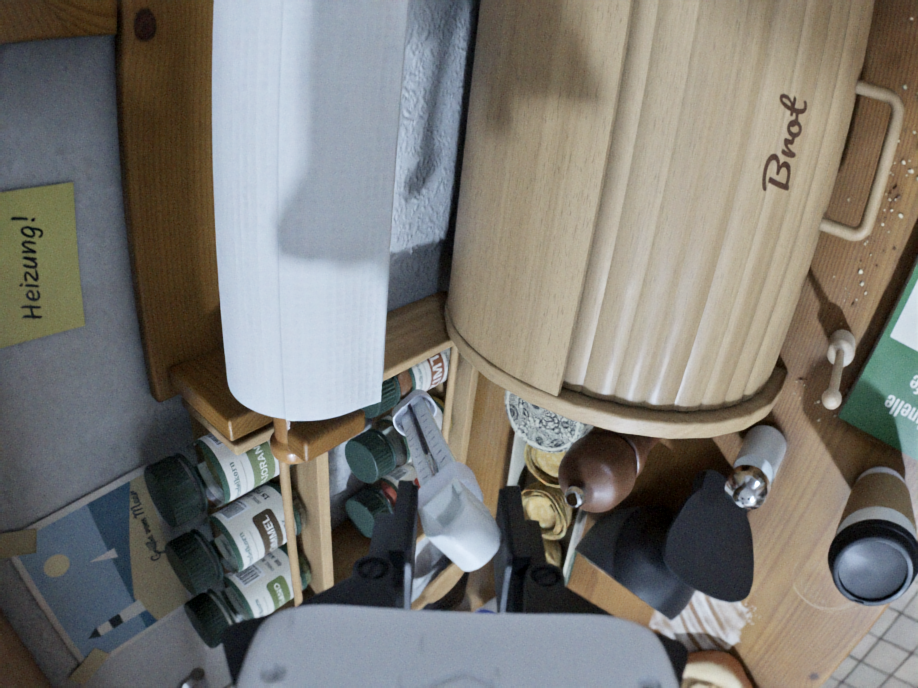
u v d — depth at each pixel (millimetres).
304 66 185
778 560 454
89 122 234
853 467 391
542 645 120
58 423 273
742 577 425
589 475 372
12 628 263
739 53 244
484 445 644
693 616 530
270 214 210
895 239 329
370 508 483
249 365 245
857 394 363
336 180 210
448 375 470
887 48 292
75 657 320
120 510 323
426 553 709
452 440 532
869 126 318
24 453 260
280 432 286
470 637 121
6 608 269
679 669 136
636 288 310
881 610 398
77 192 242
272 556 415
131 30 220
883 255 338
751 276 302
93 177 246
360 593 151
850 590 315
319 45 183
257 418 288
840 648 431
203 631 363
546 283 324
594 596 609
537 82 290
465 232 381
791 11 232
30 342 247
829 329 378
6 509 258
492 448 638
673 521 412
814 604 440
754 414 350
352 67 193
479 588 735
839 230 314
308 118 195
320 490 380
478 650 118
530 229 320
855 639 419
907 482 363
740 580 423
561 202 302
